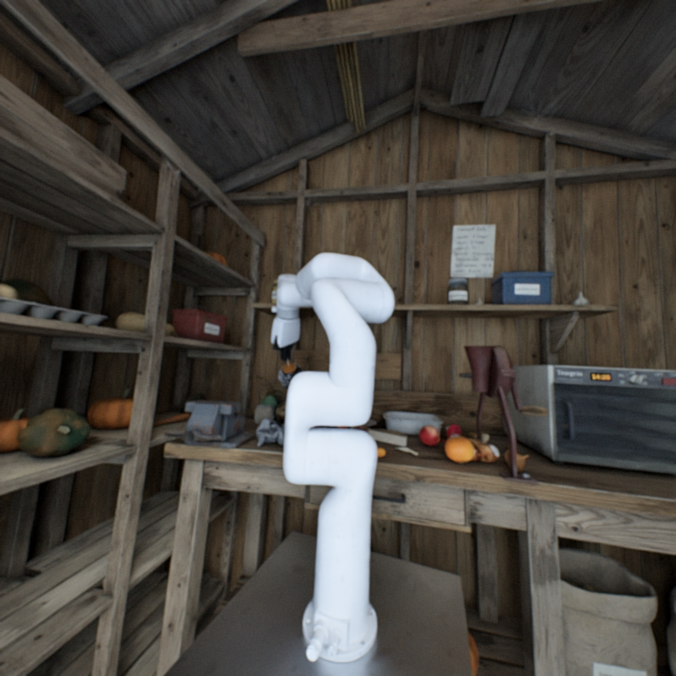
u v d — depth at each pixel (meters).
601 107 1.233
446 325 1.366
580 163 1.356
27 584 0.813
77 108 1.047
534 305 1.093
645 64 1.057
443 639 0.487
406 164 1.493
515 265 1.348
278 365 1.482
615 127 1.282
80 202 0.755
